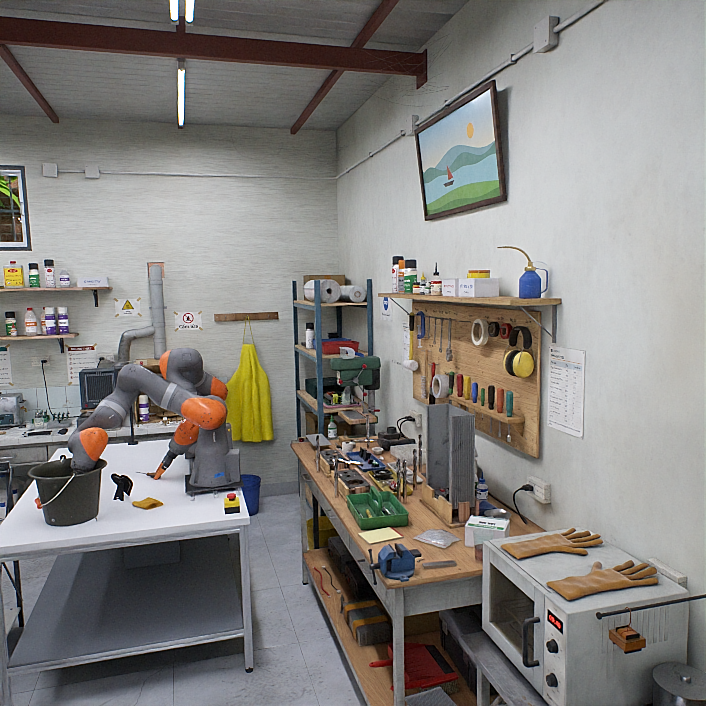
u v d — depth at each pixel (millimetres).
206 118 4615
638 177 1798
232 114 4517
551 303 2178
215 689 2796
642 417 1833
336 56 3126
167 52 2913
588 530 1977
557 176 2175
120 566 3513
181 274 4881
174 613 3003
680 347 1679
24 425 4442
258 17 2871
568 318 2156
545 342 2301
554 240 2212
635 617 1551
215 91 3968
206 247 4908
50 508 2725
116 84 3798
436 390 3132
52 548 2601
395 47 3272
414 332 3509
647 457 1822
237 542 4362
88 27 2813
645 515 1843
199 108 4348
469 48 2758
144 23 2917
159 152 4734
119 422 3003
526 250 2393
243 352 5039
